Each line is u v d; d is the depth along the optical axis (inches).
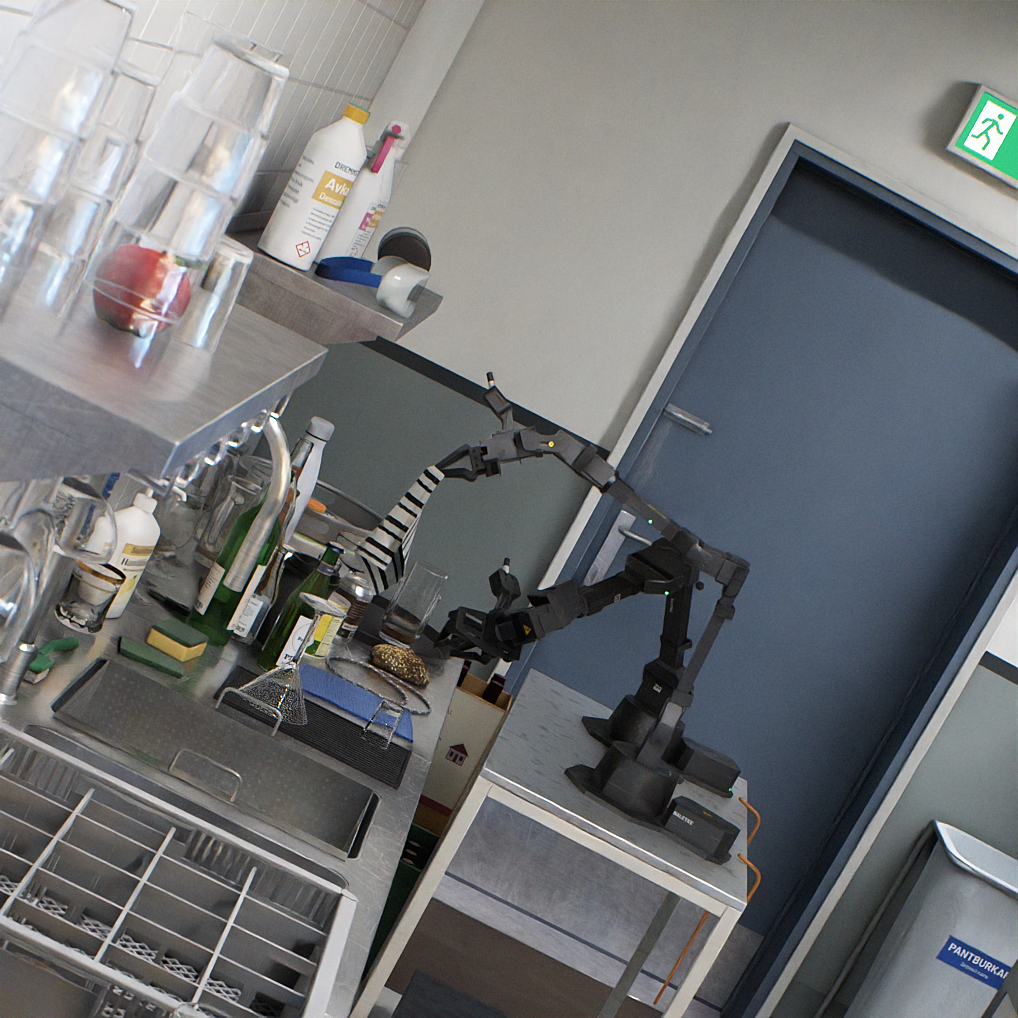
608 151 221.53
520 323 227.40
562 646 245.80
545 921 255.54
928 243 230.33
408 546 153.94
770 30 216.87
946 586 241.51
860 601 242.54
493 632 159.24
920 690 242.36
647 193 222.64
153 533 142.98
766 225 230.71
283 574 154.74
